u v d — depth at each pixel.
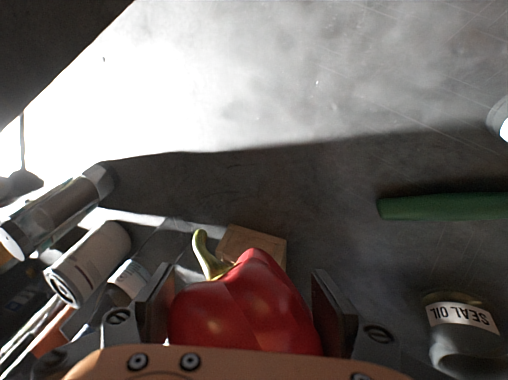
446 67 0.202
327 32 0.230
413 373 0.077
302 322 0.115
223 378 0.060
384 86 0.227
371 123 0.244
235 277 0.127
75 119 0.467
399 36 0.208
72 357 0.084
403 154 0.242
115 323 0.093
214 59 0.291
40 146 0.573
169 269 0.133
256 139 0.309
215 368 0.064
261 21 0.252
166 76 0.333
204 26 0.281
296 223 0.332
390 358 0.076
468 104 0.205
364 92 0.236
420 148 0.233
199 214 0.415
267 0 0.242
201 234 0.172
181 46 0.304
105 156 0.471
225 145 0.334
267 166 0.317
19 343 0.479
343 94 0.245
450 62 0.200
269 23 0.249
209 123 0.331
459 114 0.211
